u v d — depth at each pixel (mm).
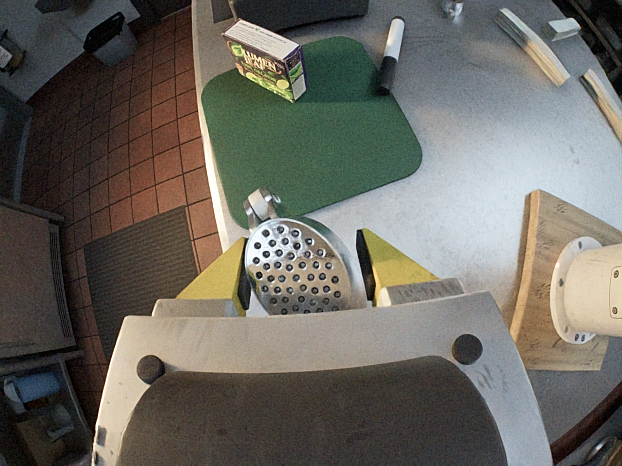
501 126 288
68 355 1012
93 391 1118
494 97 295
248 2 252
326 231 104
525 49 305
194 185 1250
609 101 264
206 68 318
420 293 77
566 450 904
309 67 306
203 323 55
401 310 56
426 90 298
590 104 290
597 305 174
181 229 1217
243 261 99
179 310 75
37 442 653
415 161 283
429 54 307
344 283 93
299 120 295
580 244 238
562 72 271
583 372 234
